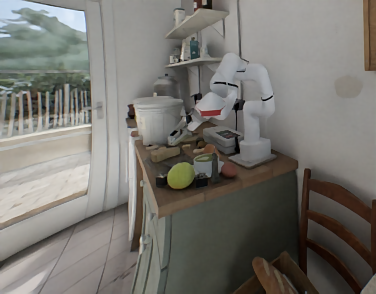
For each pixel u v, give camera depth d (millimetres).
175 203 791
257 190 998
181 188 861
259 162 1082
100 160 2362
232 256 928
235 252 935
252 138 1122
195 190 863
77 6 2284
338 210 937
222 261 904
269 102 1062
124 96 2470
